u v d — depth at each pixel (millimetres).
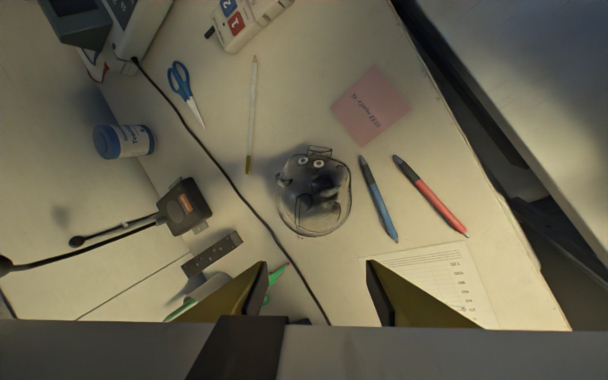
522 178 682
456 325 55
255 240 455
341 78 301
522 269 265
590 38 240
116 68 443
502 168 697
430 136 272
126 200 523
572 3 240
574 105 258
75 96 535
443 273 306
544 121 272
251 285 86
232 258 503
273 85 349
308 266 410
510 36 267
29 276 365
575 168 271
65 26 381
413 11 334
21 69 475
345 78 299
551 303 261
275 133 369
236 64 369
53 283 381
